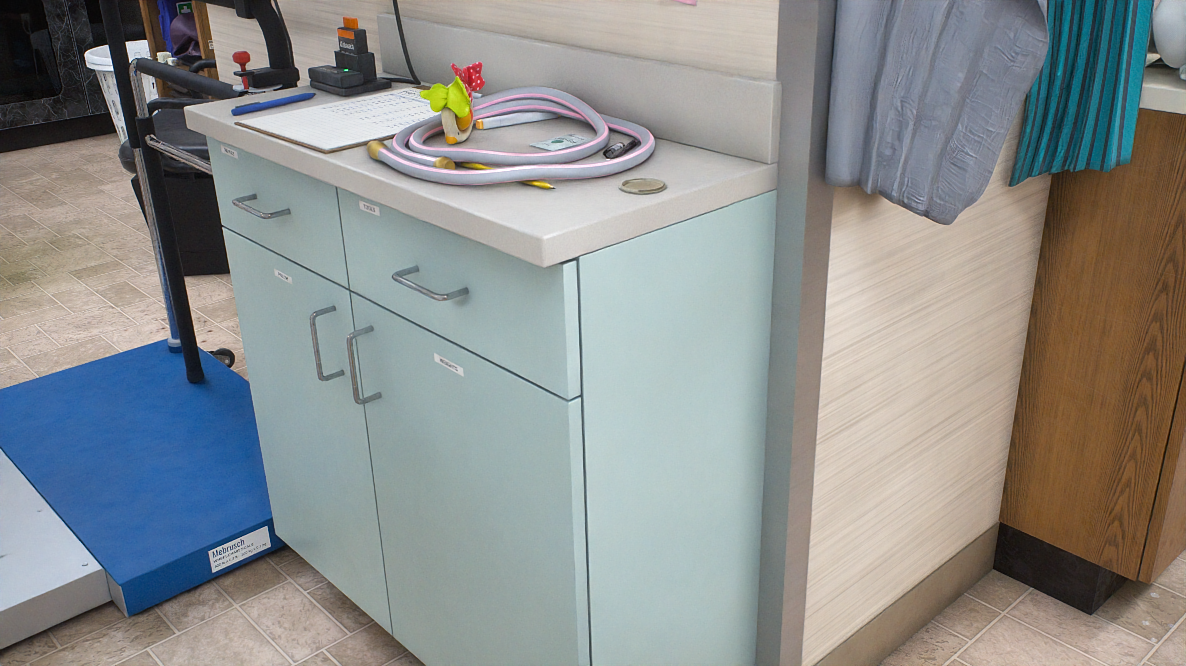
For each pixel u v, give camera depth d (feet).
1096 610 5.957
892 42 3.732
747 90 3.989
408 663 5.695
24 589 5.876
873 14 3.754
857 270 4.395
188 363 7.964
